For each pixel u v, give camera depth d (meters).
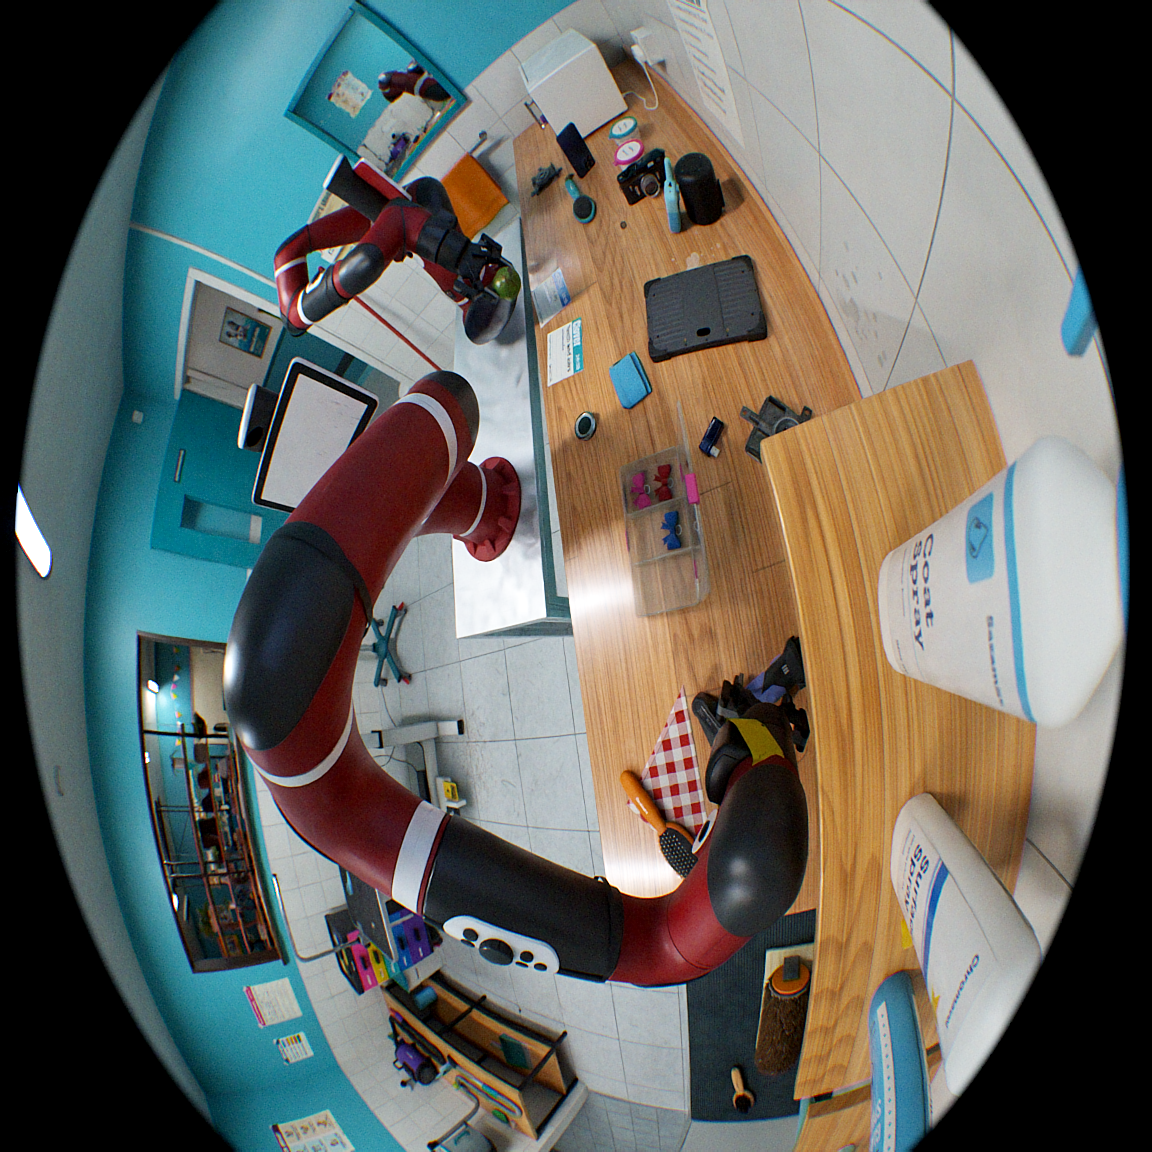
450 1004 1.811
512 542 0.827
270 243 0.982
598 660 0.663
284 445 0.422
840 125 0.158
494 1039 1.567
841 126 0.157
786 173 0.338
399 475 0.290
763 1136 0.314
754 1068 0.434
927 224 0.116
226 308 1.822
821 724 0.187
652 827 0.571
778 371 0.523
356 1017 1.454
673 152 0.662
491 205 1.296
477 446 0.929
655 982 0.242
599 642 0.666
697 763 0.545
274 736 0.150
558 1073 1.291
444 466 0.378
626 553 0.653
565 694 1.724
